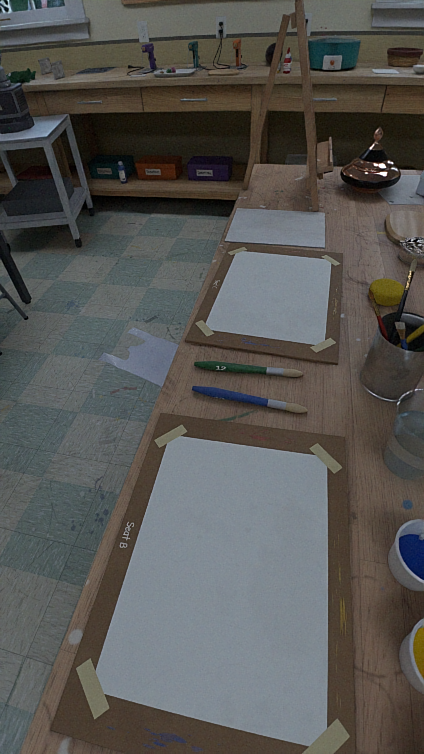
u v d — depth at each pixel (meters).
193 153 2.941
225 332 0.696
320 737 0.315
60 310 2.020
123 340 1.823
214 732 0.322
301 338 0.675
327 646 0.362
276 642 0.367
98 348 1.792
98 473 1.332
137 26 2.398
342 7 2.127
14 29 2.490
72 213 2.343
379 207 1.050
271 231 0.968
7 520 1.225
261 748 0.313
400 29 2.142
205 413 0.577
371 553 0.426
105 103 2.274
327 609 0.384
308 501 0.466
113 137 2.972
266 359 0.651
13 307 2.063
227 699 0.337
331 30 2.218
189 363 0.653
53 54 2.615
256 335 0.686
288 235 0.949
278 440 0.531
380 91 1.945
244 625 0.378
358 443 0.527
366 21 2.150
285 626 0.376
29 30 2.516
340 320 0.714
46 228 2.739
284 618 0.381
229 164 2.615
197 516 0.460
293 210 1.057
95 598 0.403
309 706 0.331
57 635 0.994
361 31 2.190
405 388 0.552
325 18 2.182
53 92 2.283
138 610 0.392
